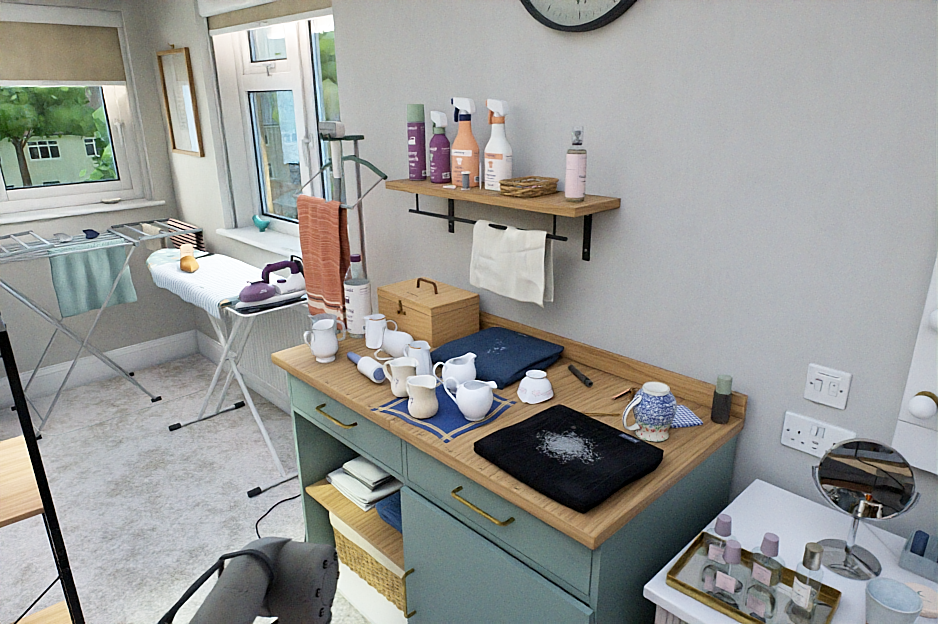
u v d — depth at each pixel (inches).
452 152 74.07
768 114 52.92
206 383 151.79
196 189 145.85
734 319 59.32
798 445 57.38
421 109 77.56
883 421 52.10
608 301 69.28
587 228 68.72
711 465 57.77
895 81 46.13
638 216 64.10
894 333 50.01
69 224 142.45
